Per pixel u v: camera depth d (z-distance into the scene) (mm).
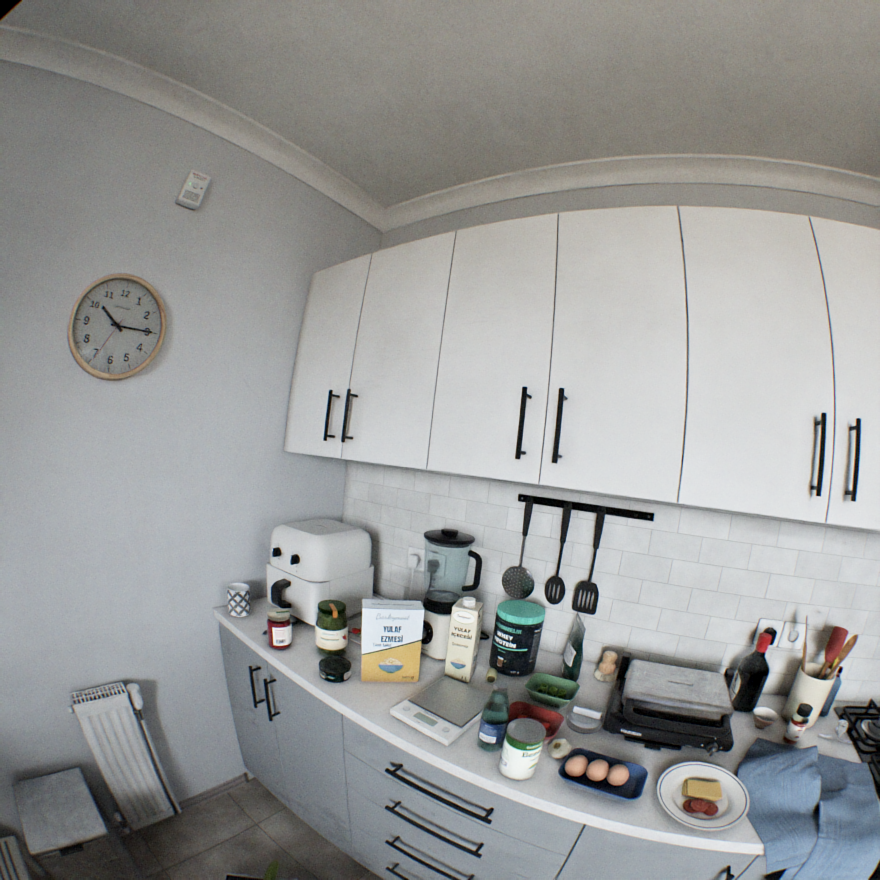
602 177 1019
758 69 373
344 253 1383
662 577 985
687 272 662
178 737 920
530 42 527
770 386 590
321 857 869
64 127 325
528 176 1123
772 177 717
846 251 457
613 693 828
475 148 1014
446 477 1342
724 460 645
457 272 947
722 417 645
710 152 766
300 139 931
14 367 478
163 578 935
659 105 650
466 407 932
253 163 914
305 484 1421
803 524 779
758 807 396
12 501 513
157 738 846
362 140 973
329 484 1529
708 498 661
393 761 713
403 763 698
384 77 679
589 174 1032
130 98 442
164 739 869
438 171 1162
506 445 880
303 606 1101
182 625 989
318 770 864
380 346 1075
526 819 551
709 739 599
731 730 602
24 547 543
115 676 756
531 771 581
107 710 647
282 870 758
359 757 769
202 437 1027
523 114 819
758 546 847
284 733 938
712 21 295
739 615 863
